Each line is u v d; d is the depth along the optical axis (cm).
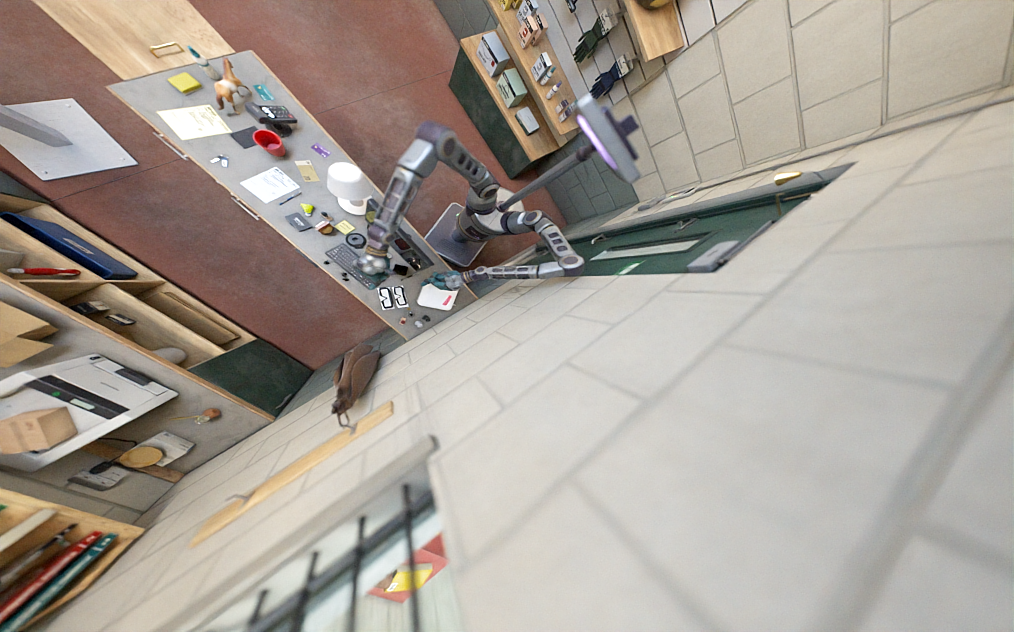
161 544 78.2
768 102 124.2
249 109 101.4
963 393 27.2
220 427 131.5
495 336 100.6
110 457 113.8
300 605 42.1
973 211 47.2
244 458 110.9
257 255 193.5
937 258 42.1
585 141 204.5
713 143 150.1
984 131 68.5
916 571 19.7
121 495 107.9
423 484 57.2
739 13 111.4
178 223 174.2
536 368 68.1
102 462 107.4
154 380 118.4
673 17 122.1
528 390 61.8
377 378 123.0
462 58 190.0
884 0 89.2
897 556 20.6
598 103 175.5
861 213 62.4
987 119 73.2
